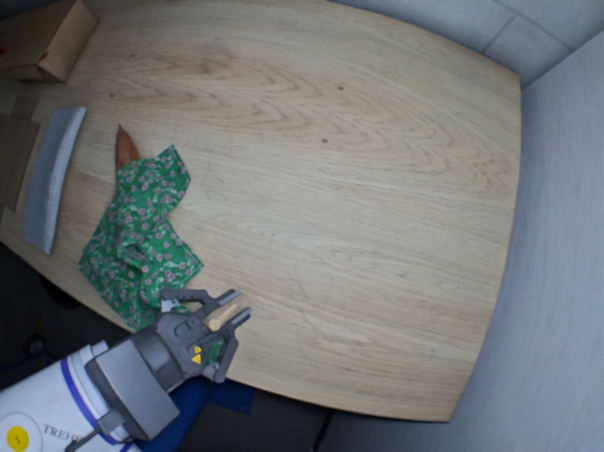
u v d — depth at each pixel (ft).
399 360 1.109
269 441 3.770
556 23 0.800
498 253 1.152
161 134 1.213
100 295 1.129
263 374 1.107
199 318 0.874
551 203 1.041
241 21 1.277
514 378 0.927
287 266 1.153
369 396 1.093
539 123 1.208
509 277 1.249
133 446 0.688
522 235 1.230
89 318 3.968
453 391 1.087
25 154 1.211
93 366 0.378
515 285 1.178
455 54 1.256
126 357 0.423
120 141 1.118
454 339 1.115
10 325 3.904
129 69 1.258
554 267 0.929
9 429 0.258
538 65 1.128
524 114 1.369
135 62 1.262
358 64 1.243
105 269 1.116
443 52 1.256
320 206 1.176
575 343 0.674
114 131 1.220
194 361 0.796
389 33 1.266
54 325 3.938
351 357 1.113
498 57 1.253
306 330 1.127
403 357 1.111
